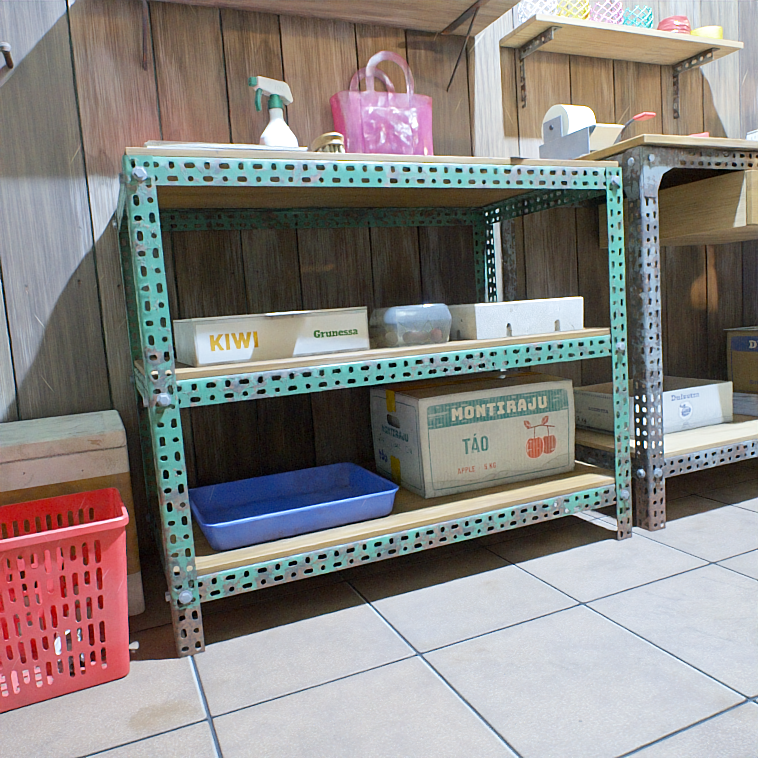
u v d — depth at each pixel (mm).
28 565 848
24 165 1264
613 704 790
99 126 1311
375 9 1448
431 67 1596
